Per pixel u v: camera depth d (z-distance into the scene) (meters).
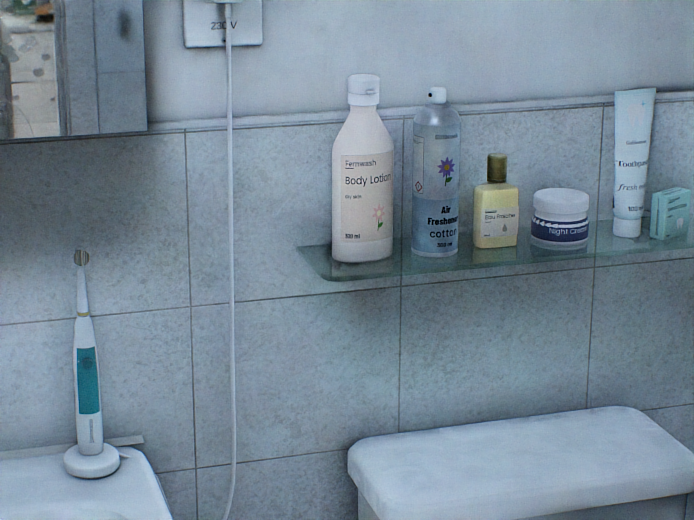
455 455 1.672
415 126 1.554
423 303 1.705
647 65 1.710
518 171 1.692
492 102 1.658
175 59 1.541
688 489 1.657
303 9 1.566
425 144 1.548
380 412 1.731
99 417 1.562
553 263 1.742
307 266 1.648
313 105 1.602
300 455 1.716
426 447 1.692
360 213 1.547
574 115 1.692
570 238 1.624
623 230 1.657
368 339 1.698
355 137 1.525
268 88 1.581
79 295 1.521
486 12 1.630
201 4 1.521
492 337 1.747
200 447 1.674
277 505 1.727
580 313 1.773
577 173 1.716
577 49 1.677
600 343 1.795
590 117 1.699
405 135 1.636
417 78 1.629
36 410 1.602
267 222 1.618
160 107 1.551
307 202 1.625
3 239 1.535
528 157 1.690
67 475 1.563
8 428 1.598
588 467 1.642
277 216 1.619
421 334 1.717
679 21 1.706
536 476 1.621
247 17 1.540
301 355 1.678
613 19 1.680
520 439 1.714
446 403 1.754
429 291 1.703
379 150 1.535
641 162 1.638
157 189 1.569
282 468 1.714
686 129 1.742
